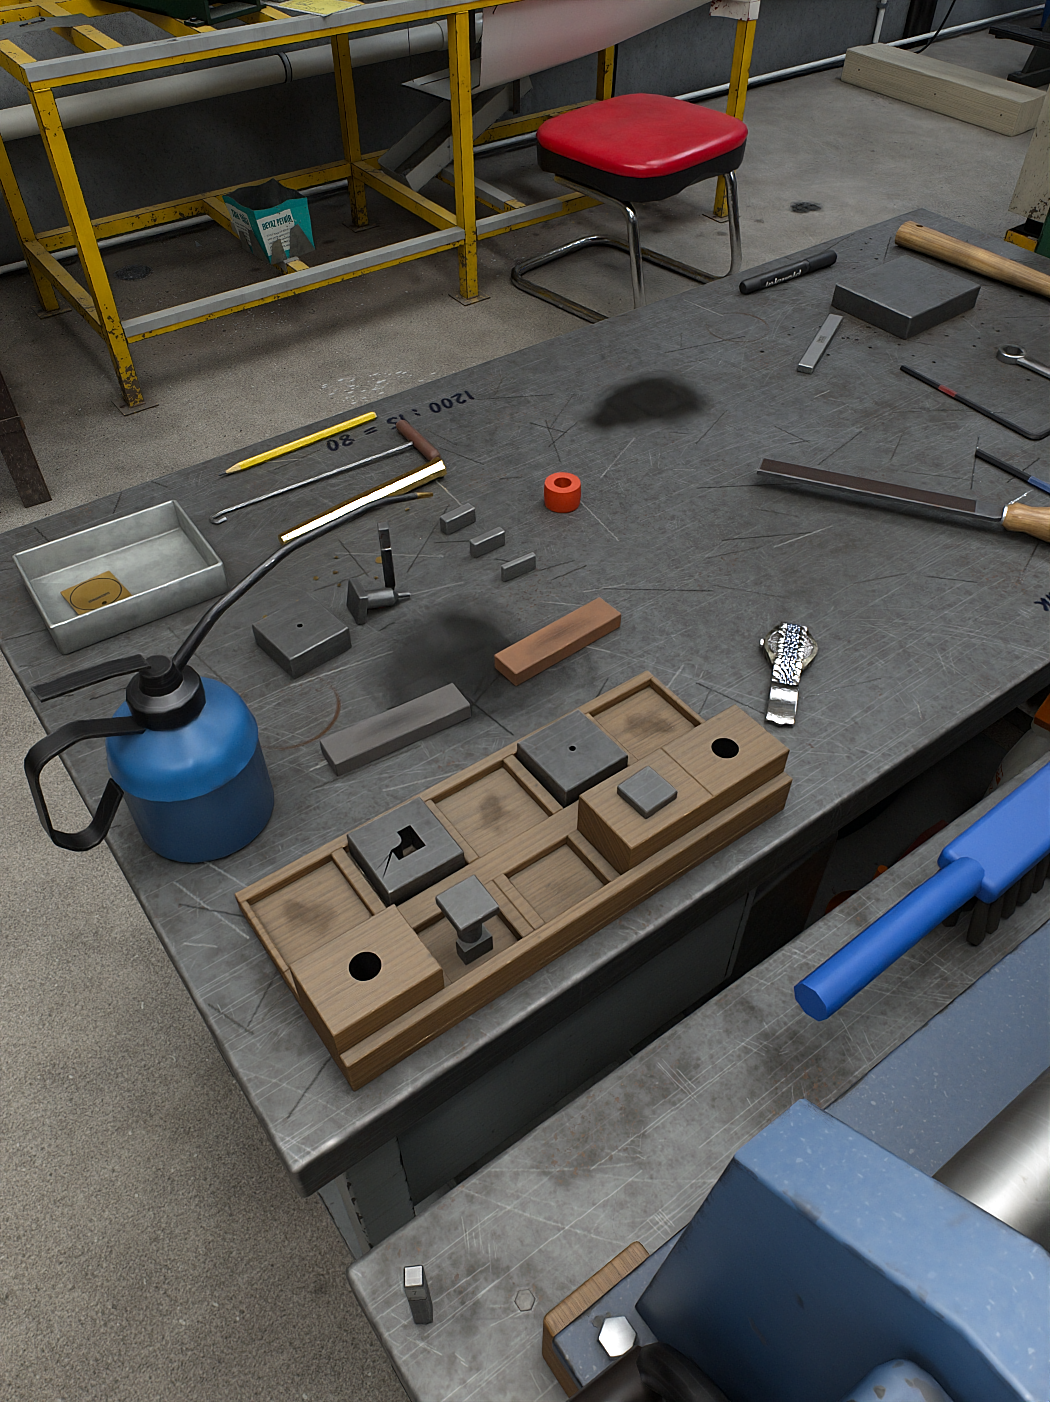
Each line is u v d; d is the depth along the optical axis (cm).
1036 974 49.3
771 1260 25.8
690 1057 53.9
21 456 222.4
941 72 410.8
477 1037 54.7
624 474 90.6
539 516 86.3
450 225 290.0
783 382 101.4
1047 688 160.8
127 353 250.1
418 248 280.0
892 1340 22.1
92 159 306.0
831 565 81.9
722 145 263.6
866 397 99.5
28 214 304.6
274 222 263.2
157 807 58.1
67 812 171.7
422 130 323.6
